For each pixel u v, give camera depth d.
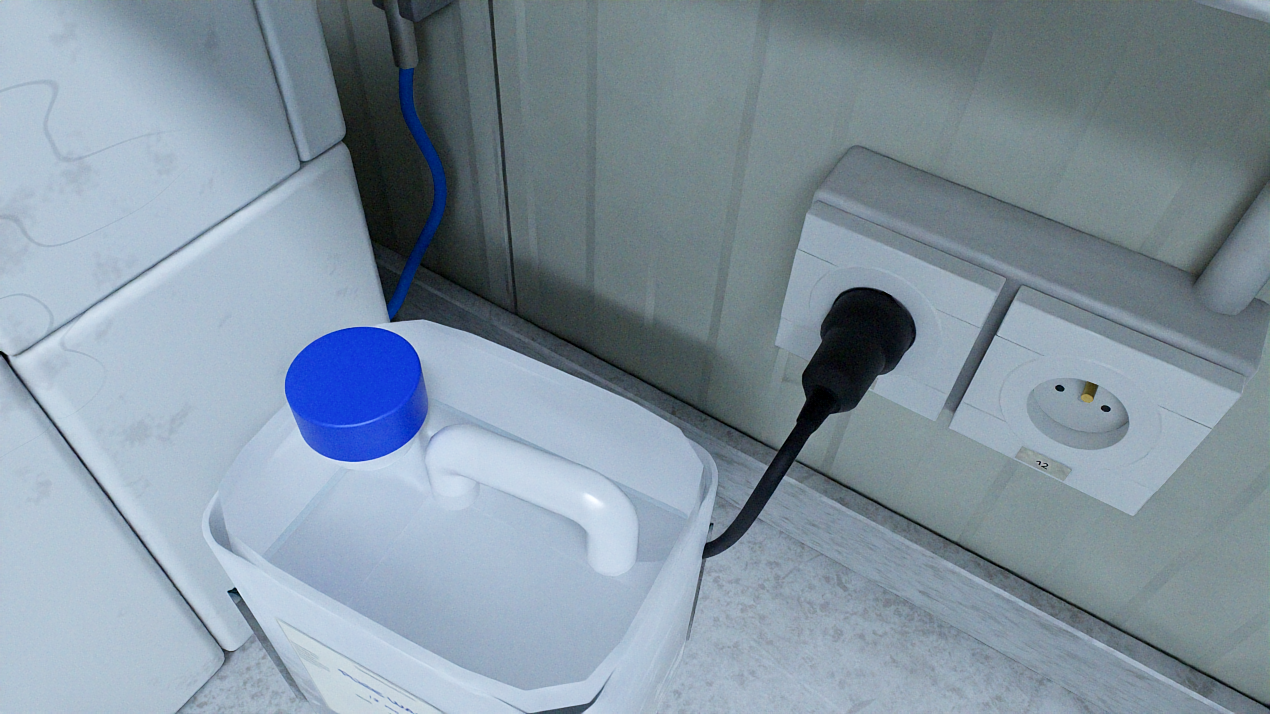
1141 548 0.465
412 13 0.464
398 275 0.676
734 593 0.576
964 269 0.357
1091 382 0.360
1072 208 0.369
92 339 0.343
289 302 0.428
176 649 0.471
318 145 0.399
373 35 0.546
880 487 0.551
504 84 0.509
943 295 0.364
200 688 0.522
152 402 0.383
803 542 0.600
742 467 0.584
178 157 0.340
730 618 0.565
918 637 0.562
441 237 0.647
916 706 0.533
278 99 0.369
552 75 0.484
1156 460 0.357
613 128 0.484
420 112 0.568
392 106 0.580
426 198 0.626
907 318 0.379
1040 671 0.545
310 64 0.375
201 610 0.478
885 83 0.379
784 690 0.536
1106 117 0.338
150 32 0.309
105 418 0.365
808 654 0.551
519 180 0.556
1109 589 0.497
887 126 0.392
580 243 0.562
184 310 0.375
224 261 0.382
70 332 0.335
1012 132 0.362
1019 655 0.547
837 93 0.395
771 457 0.575
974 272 0.356
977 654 0.556
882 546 0.554
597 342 0.621
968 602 0.542
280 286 0.418
